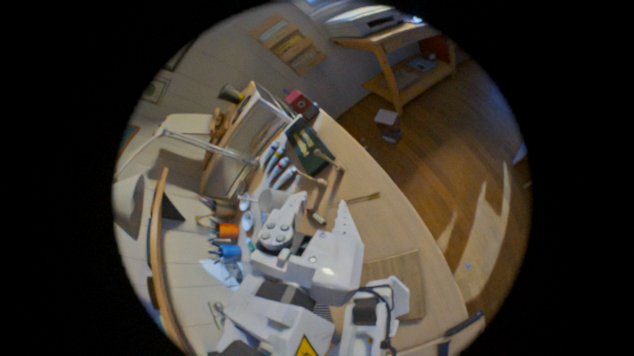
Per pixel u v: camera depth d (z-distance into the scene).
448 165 0.756
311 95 1.028
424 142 0.870
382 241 0.277
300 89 0.942
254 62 0.595
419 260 0.221
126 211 0.076
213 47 0.332
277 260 0.077
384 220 0.283
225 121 0.541
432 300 0.188
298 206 0.133
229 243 0.617
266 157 0.521
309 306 0.065
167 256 0.315
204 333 0.230
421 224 0.241
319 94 1.046
